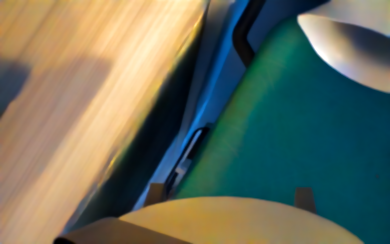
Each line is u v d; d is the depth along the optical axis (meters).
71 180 0.265
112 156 0.353
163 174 1.470
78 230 0.109
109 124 0.279
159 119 0.516
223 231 0.101
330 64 0.334
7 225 0.196
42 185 0.213
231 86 0.868
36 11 0.119
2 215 0.182
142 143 0.489
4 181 0.164
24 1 0.110
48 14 0.126
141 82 0.301
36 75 0.140
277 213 0.109
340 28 0.332
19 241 0.229
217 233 0.101
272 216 0.108
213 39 0.434
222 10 0.372
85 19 0.152
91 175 0.314
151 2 0.218
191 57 0.482
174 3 0.265
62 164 0.226
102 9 0.162
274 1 0.526
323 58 0.331
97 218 0.477
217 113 1.095
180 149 1.164
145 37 0.244
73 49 0.157
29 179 0.190
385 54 0.334
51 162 0.206
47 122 0.172
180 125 0.926
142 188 0.884
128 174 0.525
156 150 0.708
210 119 1.184
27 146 0.166
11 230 0.205
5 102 0.130
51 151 0.197
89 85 0.197
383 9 0.273
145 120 0.415
